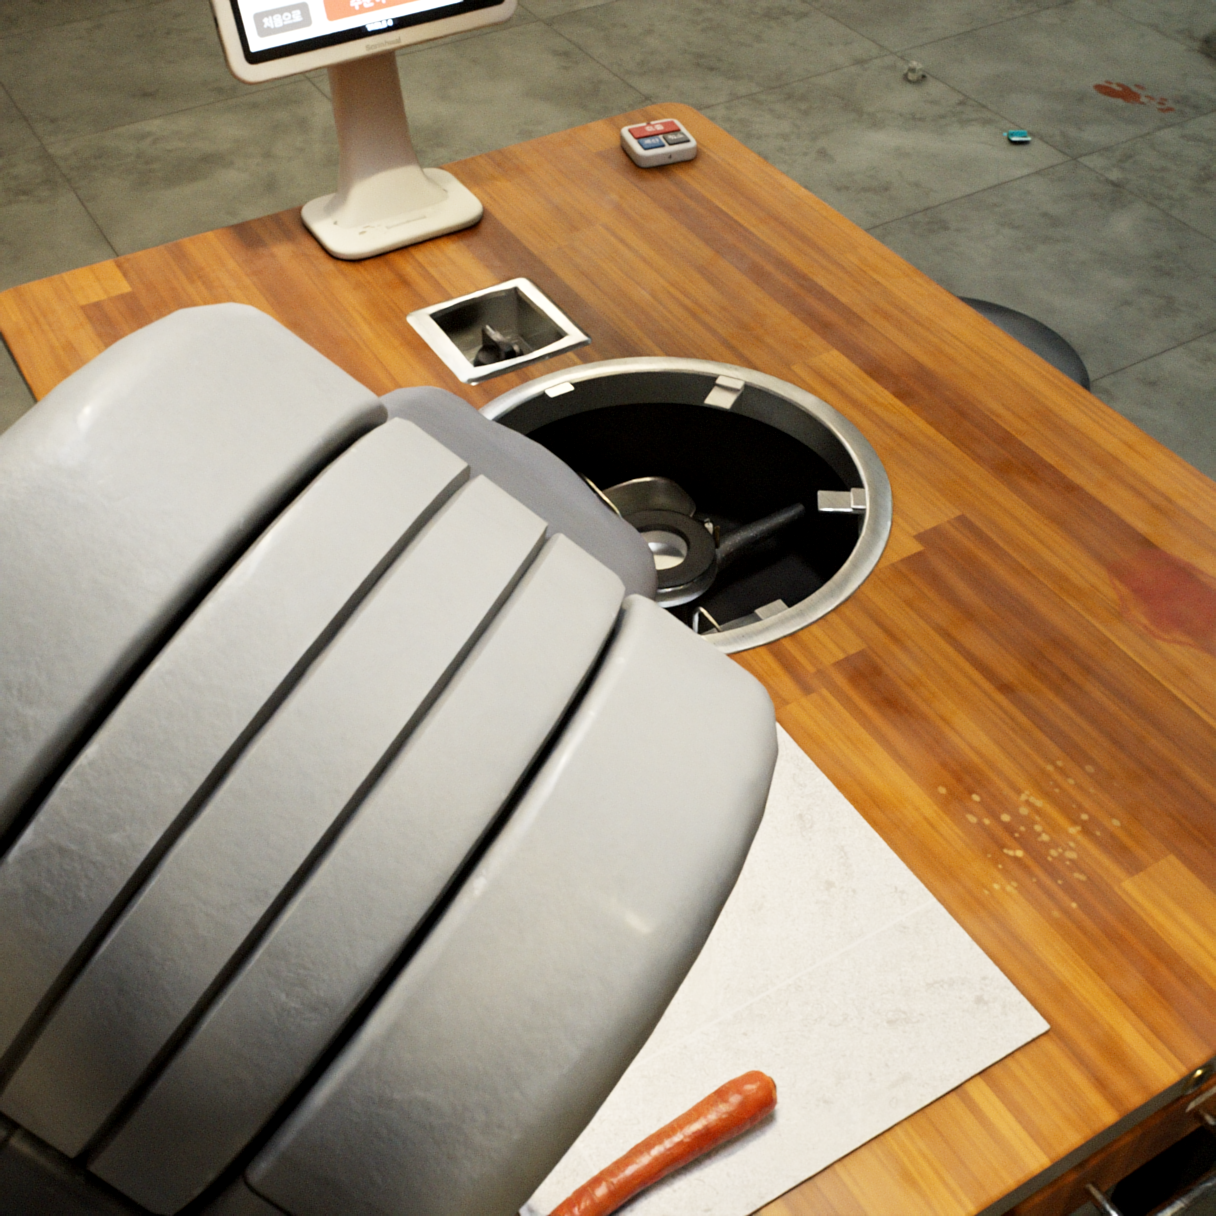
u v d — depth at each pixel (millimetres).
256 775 150
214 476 158
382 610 159
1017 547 1189
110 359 162
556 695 164
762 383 1344
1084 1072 864
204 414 162
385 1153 153
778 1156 826
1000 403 1325
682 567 1262
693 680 180
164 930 149
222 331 173
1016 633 1120
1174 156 3124
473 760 156
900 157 3132
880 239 2898
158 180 3092
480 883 153
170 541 153
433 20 1416
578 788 160
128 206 3016
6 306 1453
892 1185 817
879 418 1311
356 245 1501
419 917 152
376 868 151
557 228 1548
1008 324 1895
